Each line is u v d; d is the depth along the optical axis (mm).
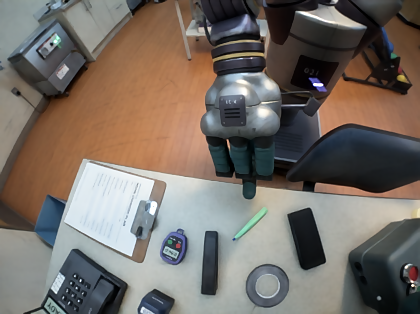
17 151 1650
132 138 1455
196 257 367
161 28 2339
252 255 353
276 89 223
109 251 392
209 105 264
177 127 1438
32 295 407
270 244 357
